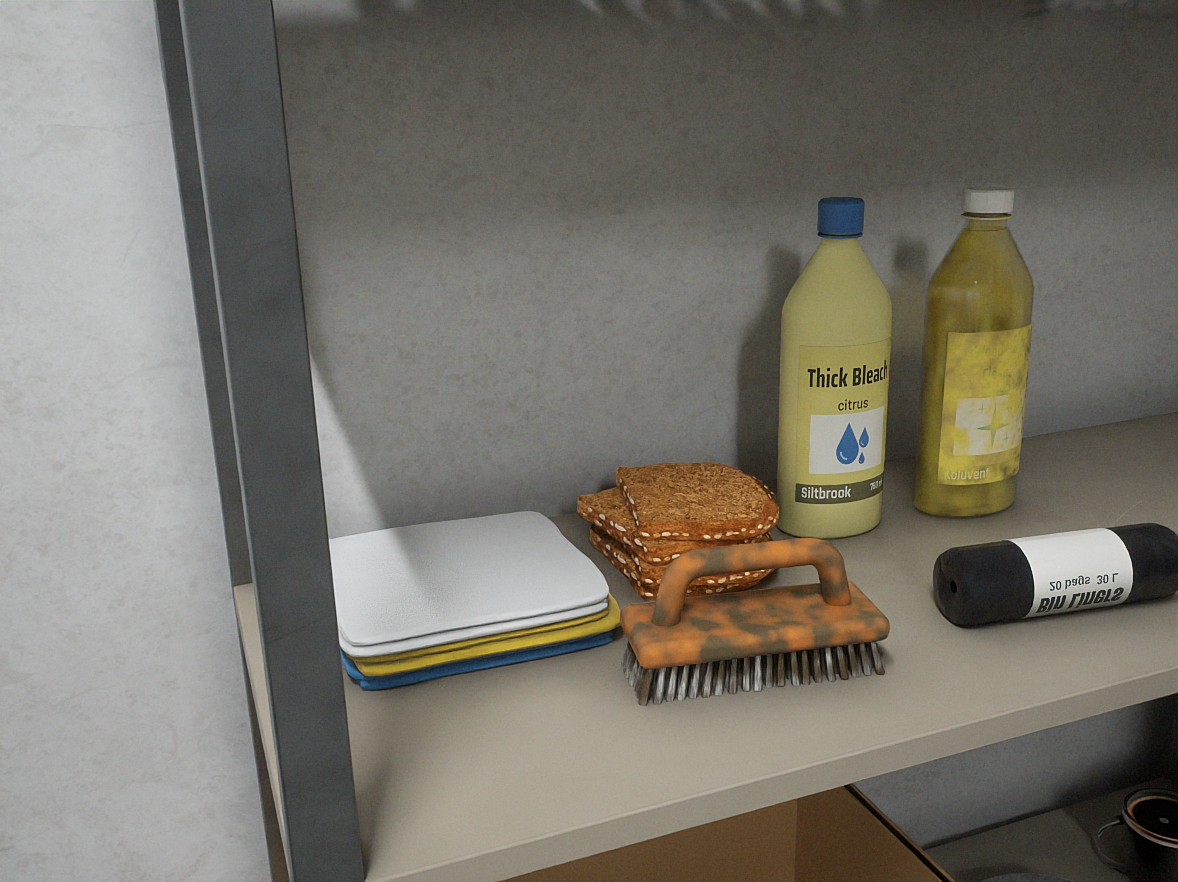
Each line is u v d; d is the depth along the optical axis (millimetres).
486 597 705
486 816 557
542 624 691
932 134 981
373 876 518
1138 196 1083
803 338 820
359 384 859
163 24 699
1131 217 1087
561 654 708
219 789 908
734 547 659
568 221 883
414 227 841
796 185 947
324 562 464
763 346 978
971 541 856
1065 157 1039
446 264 857
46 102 733
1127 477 975
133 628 848
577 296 903
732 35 890
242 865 934
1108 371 1131
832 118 942
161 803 894
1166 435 1078
